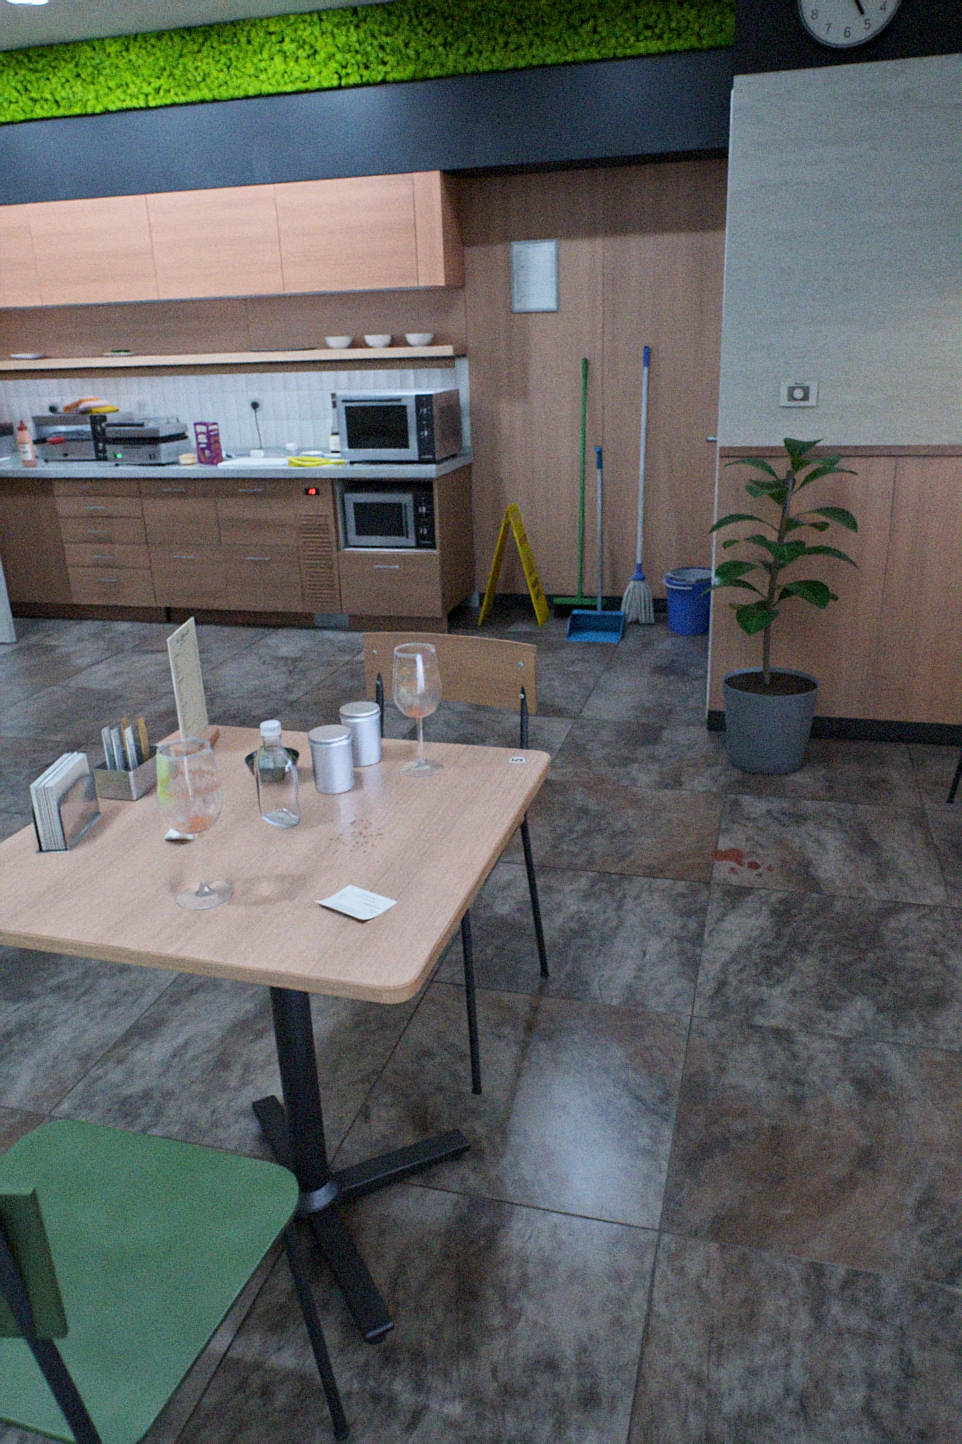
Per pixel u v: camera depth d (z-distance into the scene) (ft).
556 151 15.054
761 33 10.181
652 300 16.387
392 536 17.001
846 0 9.852
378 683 7.544
